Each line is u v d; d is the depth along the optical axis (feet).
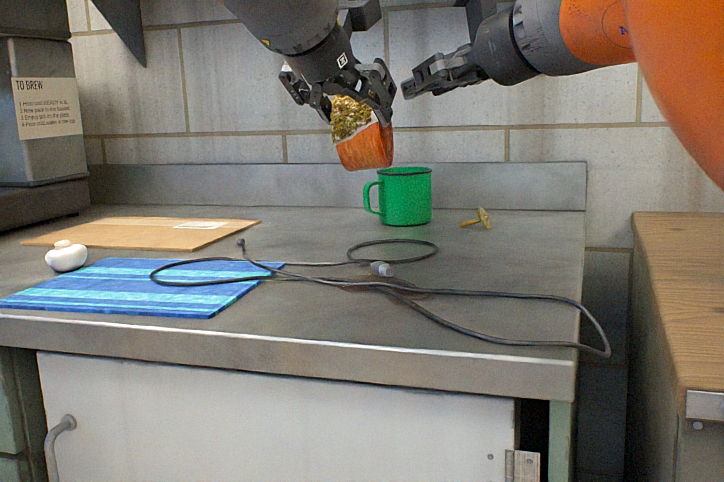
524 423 2.267
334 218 3.737
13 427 2.569
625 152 3.574
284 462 2.232
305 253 2.954
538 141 3.700
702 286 2.257
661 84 0.403
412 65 3.826
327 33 2.396
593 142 3.613
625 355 3.797
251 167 4.202
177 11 4.207
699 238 2.928
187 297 2.328
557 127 3.654
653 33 0.384
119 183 4.533
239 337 1.990
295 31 2.293
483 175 3.767
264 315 2.149
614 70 3.507
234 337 1.995
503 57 2.232
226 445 2.292
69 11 4.449
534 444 2.755
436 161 3.899
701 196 3.504
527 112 3.686
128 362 2.350
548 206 3.692
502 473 1.998
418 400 2.033
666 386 1.965
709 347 1.747
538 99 3.654
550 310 2.084
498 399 1.955
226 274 2.601
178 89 4.320
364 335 1.938
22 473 2.616
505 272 2.525
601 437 3.939
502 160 3.782
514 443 1.974
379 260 2.688
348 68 2.581
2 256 3.140
